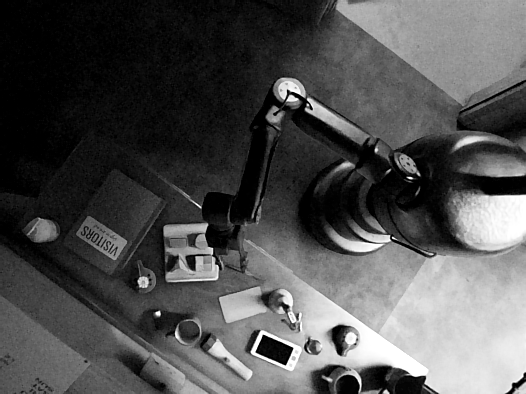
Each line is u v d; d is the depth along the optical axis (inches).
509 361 96.13
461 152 44.51
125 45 93.21
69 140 90.02
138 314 54.50
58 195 54.77
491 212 44.57
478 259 97.53
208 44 95.27
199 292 55.61
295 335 56.43
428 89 100.05
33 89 90.14
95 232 54.18
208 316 55.45
